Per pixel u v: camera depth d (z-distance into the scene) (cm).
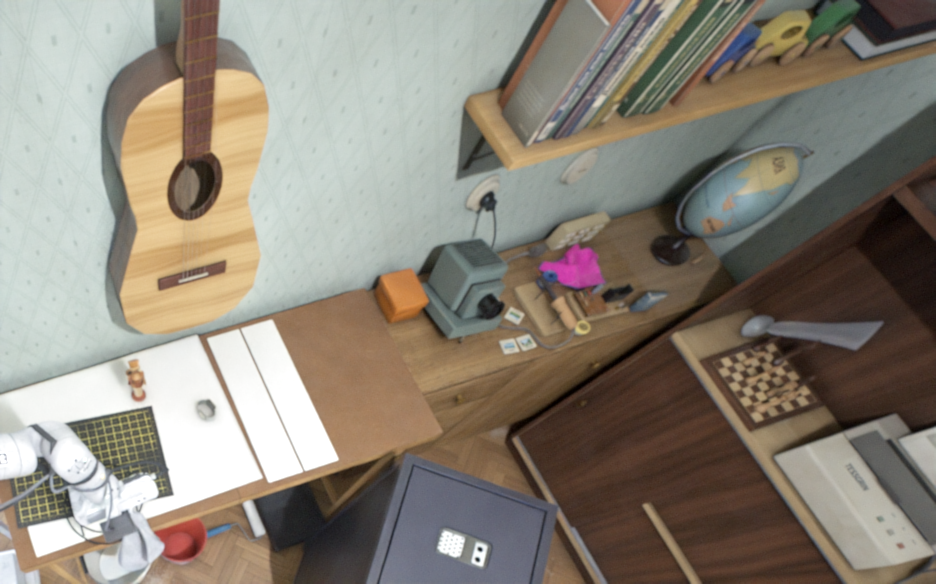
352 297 127.3
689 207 124.2
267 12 66.0
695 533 146.6
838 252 115.0
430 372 126.3
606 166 119.8
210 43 58.3
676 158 126.0
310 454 115.5
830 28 88.0
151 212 77.8
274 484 113.6
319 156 89.9
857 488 112.1
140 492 89.0
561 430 176.5
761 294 126.0
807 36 89.0
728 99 88.5
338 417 118.2
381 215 109.7
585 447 169.8
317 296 130.4
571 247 137.1
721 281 134.6
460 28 76.6
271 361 121.9
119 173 74.1
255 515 190.8
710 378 128.9
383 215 109.9
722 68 87.0
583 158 112.7
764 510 128.9
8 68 62.4
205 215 81.7
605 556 177.7
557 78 76.7
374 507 116.2
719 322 133.5
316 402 119.2
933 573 115.8
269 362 121.8
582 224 131.7
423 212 113.4
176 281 92.9
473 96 88.1
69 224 86.0
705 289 133.8
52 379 120.2
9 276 92.0
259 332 124.1
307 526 190.4
